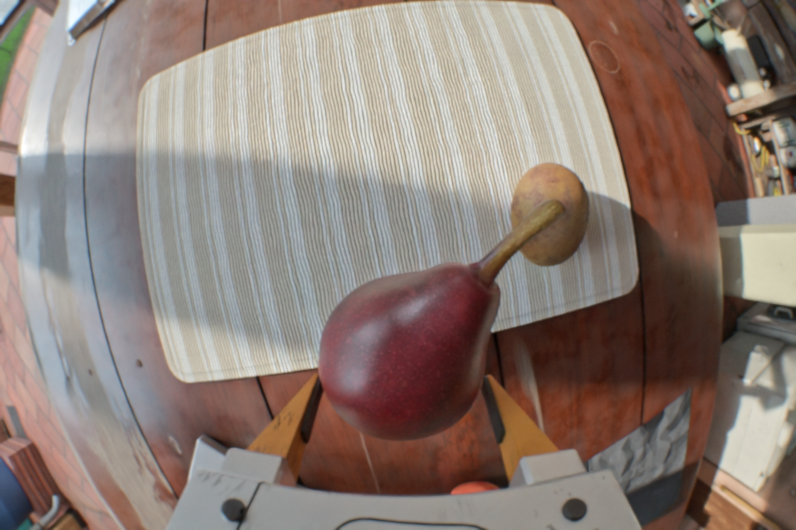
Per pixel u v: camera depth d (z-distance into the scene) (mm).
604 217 302
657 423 329
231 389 299
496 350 317
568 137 296
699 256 319
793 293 368
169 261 283
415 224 293
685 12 1083
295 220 288
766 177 1127
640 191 309
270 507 54
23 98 889
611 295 308
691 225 316
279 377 300
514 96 291
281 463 77
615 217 303
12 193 598
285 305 292
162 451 299
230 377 293
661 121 306
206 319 289
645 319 318
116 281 285
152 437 297
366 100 284
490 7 283
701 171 313
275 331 293
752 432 701
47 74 248
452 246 296
